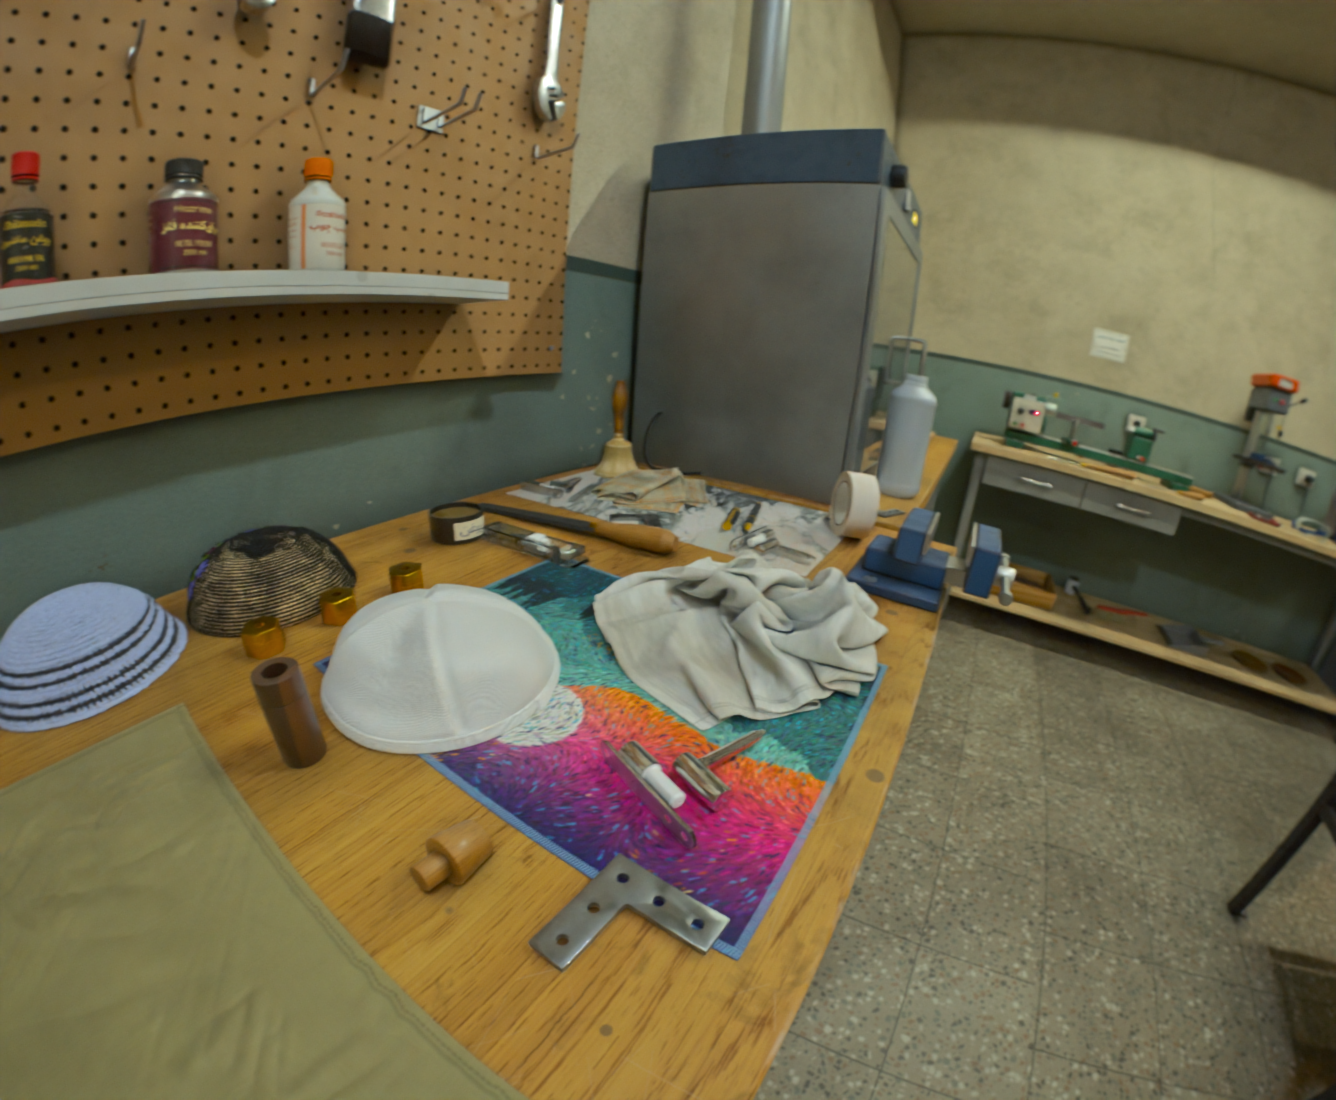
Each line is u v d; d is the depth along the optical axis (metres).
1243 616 2.005
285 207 0.376
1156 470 1.777
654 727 0.321
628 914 0.204
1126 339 1.963
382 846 0.215
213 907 0.160
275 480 0.486
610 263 0.844
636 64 0.701
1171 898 0.960
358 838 0.216
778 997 0.173
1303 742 1.485
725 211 0.744
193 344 0.352
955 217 2.166
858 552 0.641
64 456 0.286
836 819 0.263
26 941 0.105
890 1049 0.732
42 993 0.093
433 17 0.394
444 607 0.317
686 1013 0.165
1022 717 1.698
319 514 0.546
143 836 0.177
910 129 2.085
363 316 0.499
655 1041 0.154
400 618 0.306
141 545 0.370
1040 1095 0.609
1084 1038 0.692
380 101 0.402
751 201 0.718
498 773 0.271
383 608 0.315
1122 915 0.942
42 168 0.180
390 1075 0.124
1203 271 1.653
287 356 0.440
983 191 2.048
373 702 0.279
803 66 1.175
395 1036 0.138
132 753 0.219
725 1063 0.147
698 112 0.886
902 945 0.939
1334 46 0.722
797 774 0.292
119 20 0.167
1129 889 1.008
